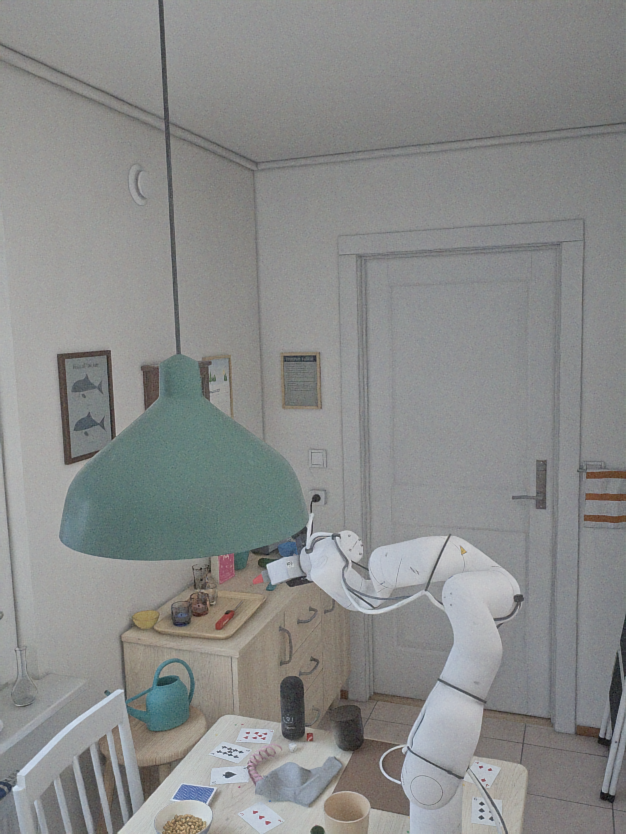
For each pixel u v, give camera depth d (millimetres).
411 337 3285
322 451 3403
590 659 3123
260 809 1614
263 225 3370
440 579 1389
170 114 2515
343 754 1811
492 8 1721
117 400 2388
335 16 1740
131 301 2453
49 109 2061
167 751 2038
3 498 2005
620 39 1941
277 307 3398
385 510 3426
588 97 2457
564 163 2912
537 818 2656
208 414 951
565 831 2586
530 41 1936
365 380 3347
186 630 2413
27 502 2003
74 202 2169
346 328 3287
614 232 2883
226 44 1896
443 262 3193
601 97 2462
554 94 2412
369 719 3343
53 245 2086
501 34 1882
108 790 2108
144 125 2509
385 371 3341
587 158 2882
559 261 3006
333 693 3203
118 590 2410
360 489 3362
